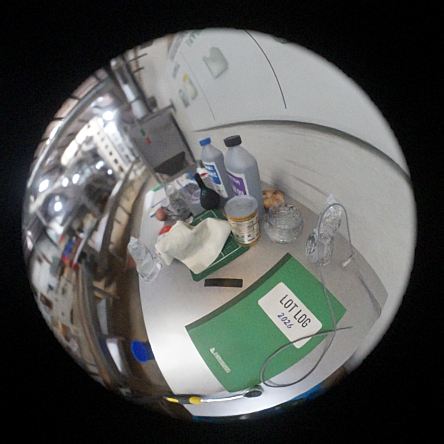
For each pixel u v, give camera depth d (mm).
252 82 149
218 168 370
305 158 228
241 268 283
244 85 173
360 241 159
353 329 67
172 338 205
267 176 431
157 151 1146
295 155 251
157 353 174
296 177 299
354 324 74
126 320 1077
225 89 230
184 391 79
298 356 98
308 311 154
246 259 293
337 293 150
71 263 2489
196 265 320
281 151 287
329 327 107
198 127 638
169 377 116
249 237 284
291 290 197
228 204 280
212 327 199
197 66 172
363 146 66
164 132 1040
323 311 137
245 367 118
